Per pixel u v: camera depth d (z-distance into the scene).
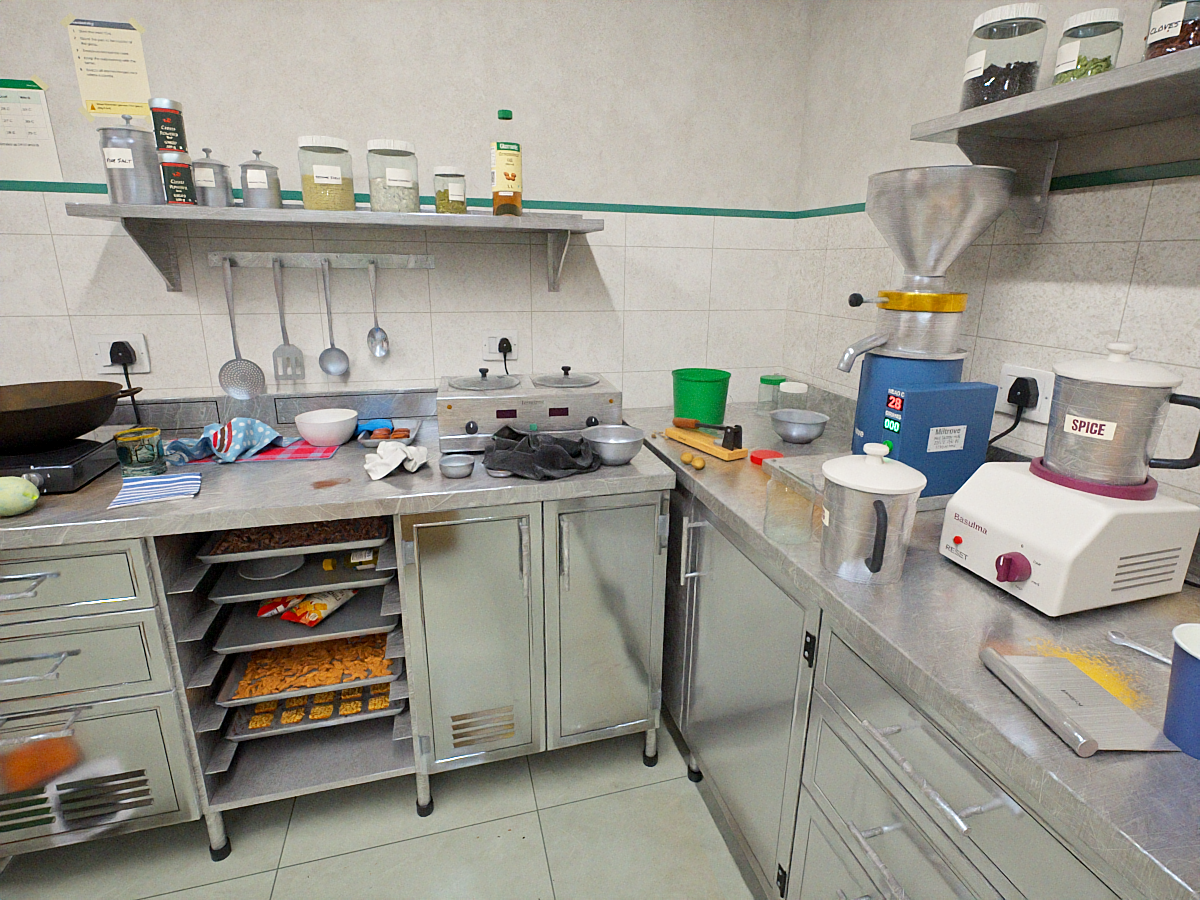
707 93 1.850
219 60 1.500
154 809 1.282
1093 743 0.592
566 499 1.361
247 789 1.379
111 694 1.197
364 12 1.558
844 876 0.931
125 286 1.563
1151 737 0.618
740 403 2.116
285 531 1.463
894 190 1.131
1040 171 1.183
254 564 1.515
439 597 1.337
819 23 1.846
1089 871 0.560
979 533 0.923
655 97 1.811
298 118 1.578
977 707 0.664
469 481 1.327
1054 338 1.196
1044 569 0.825
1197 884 0.472
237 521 1.164
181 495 1.209
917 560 0.998
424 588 1.322
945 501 1.208
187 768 1.279
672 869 1.387
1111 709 0.656
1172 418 1.008
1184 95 0.847
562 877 1.365
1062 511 0.839
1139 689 0.695
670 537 1.578
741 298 2.050
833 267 1.845
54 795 1.216
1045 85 1.187
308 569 1.529
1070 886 0.579
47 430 1.234
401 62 1.609
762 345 2.118
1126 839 0.513
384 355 1.782
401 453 1.342
